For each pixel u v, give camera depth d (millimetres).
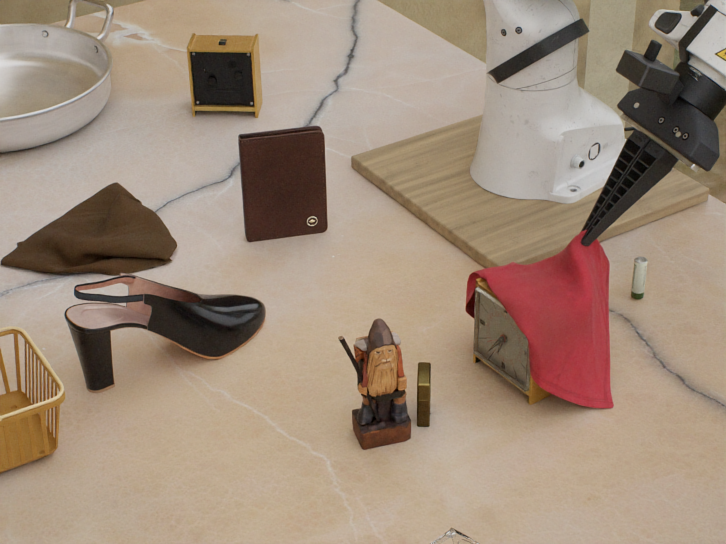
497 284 1448
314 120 1999
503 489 1355
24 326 1593
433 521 1321
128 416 1457
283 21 2290
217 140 1955
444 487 1359
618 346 1543
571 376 1430
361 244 1725
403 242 1727
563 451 1400
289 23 2283
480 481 1365
